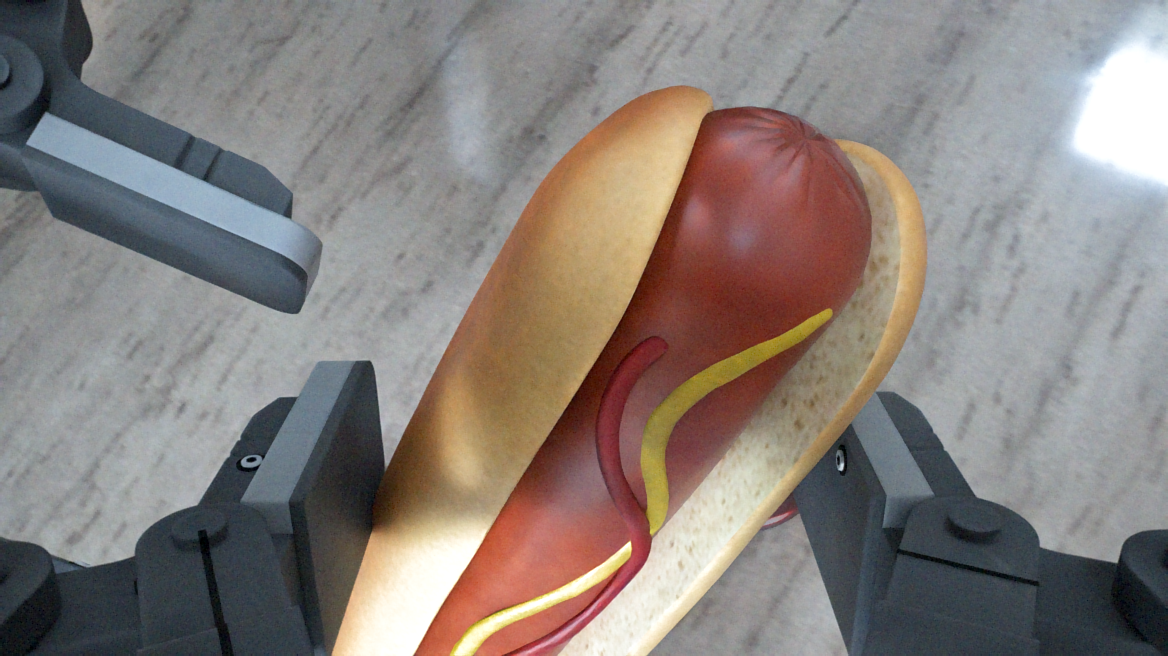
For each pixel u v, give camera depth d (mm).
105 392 395
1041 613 93
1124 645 90
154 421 388
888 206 98
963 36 399
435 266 395
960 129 386
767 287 90
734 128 92
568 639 136
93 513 379
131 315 405
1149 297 355
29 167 129
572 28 423
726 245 89
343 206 409
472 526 118
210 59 442
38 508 382
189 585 90
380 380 382
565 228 94
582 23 424
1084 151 376
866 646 75
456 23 432
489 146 410
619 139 92
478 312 109
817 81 400
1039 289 361
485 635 137
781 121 93
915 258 97
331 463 115
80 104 133
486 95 418
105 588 97
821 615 334
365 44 434
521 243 100
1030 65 391
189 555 94
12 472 388
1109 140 376
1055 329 355
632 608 141
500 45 425
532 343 100
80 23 145
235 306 400
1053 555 101
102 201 132
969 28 399
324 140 421
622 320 98
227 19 448
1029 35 395
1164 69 383
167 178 130
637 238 90
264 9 448
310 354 389
